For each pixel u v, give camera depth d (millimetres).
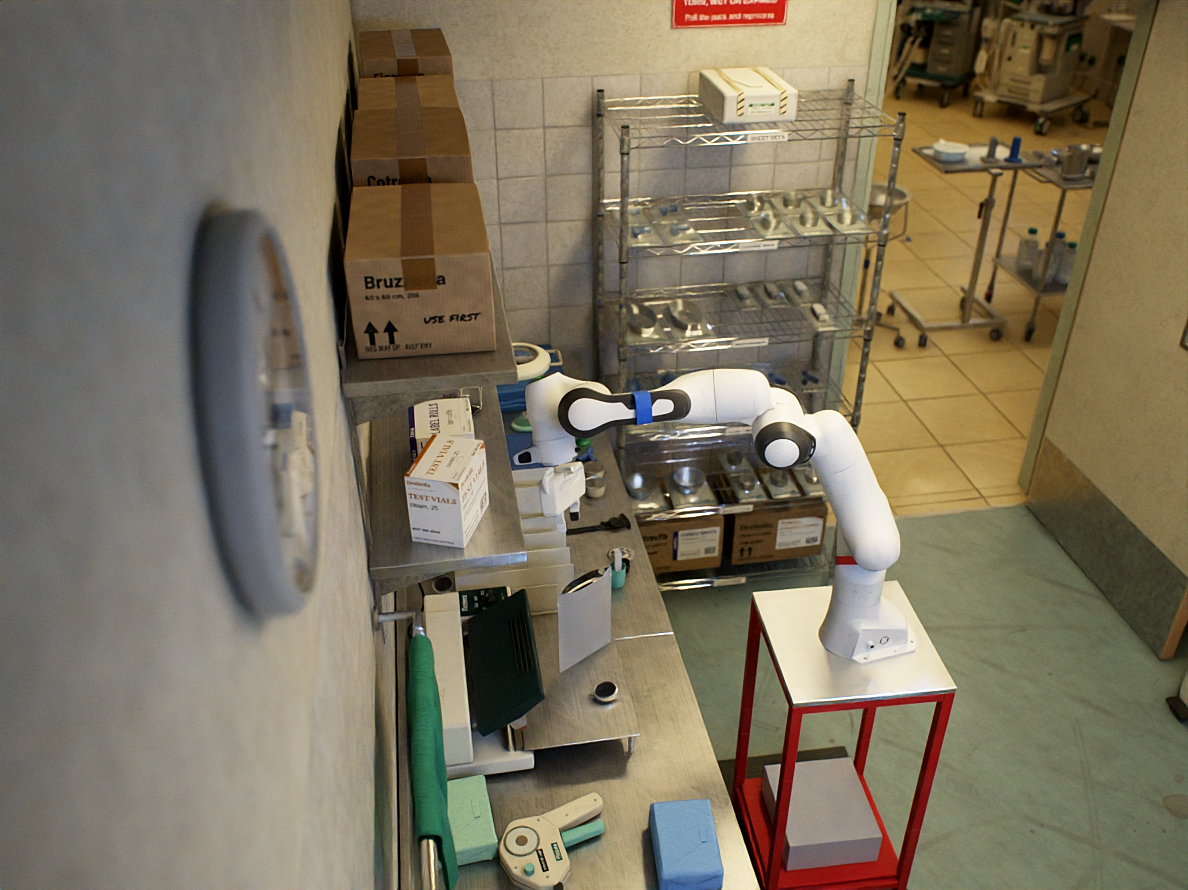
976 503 4502
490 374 1647
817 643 2474
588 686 2273
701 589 4022
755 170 3489
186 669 588
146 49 628
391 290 1621
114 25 564
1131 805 3187
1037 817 3149
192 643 606
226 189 842
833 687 2355
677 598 3978
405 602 2527
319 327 1425
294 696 942
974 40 9773
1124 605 3875
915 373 5476
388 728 1945
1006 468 4730
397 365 1663
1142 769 3302
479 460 1874
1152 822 3135
